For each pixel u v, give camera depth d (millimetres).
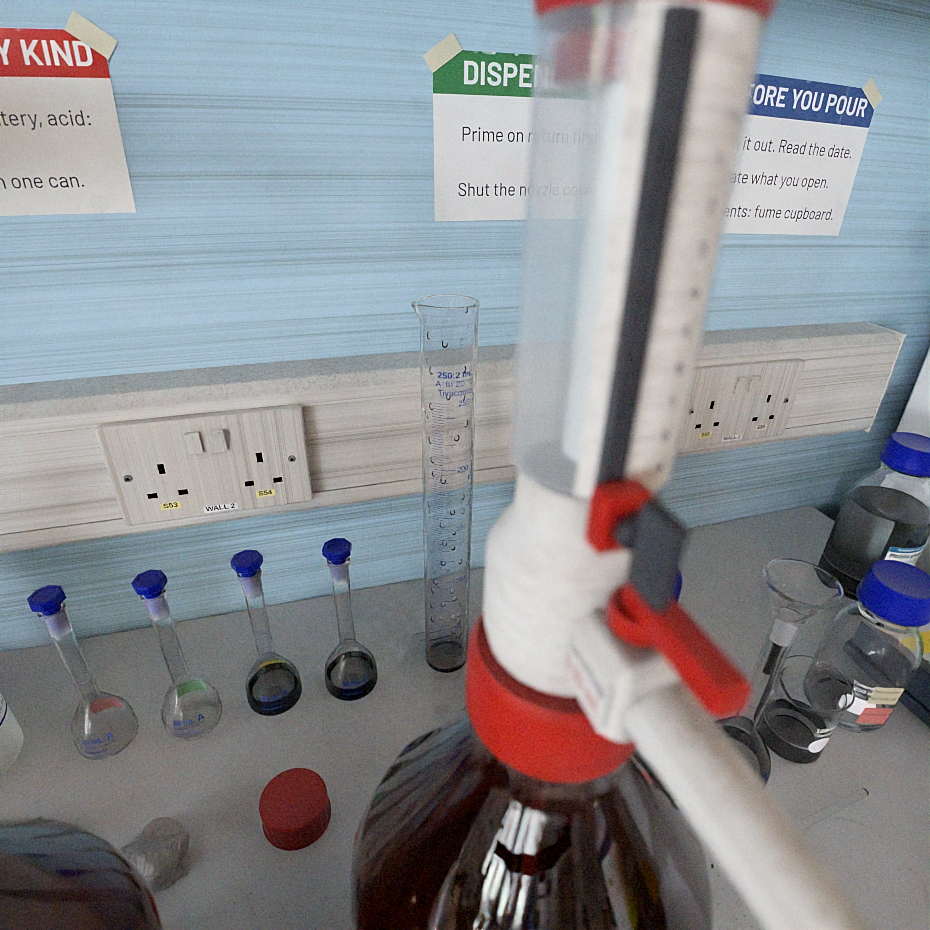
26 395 409
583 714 138
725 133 87
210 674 514
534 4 90
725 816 91
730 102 85
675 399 106
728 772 96
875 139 556
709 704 93
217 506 458
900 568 445
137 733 459
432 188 456
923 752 456
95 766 432
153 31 358
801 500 787
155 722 468
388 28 396
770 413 599
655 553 95
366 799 418
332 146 421
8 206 376
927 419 654
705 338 577
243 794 418
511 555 132
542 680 137
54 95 357
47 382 432
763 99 502
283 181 422
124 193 394
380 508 583
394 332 502
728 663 96
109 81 362
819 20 483
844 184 569
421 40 405
